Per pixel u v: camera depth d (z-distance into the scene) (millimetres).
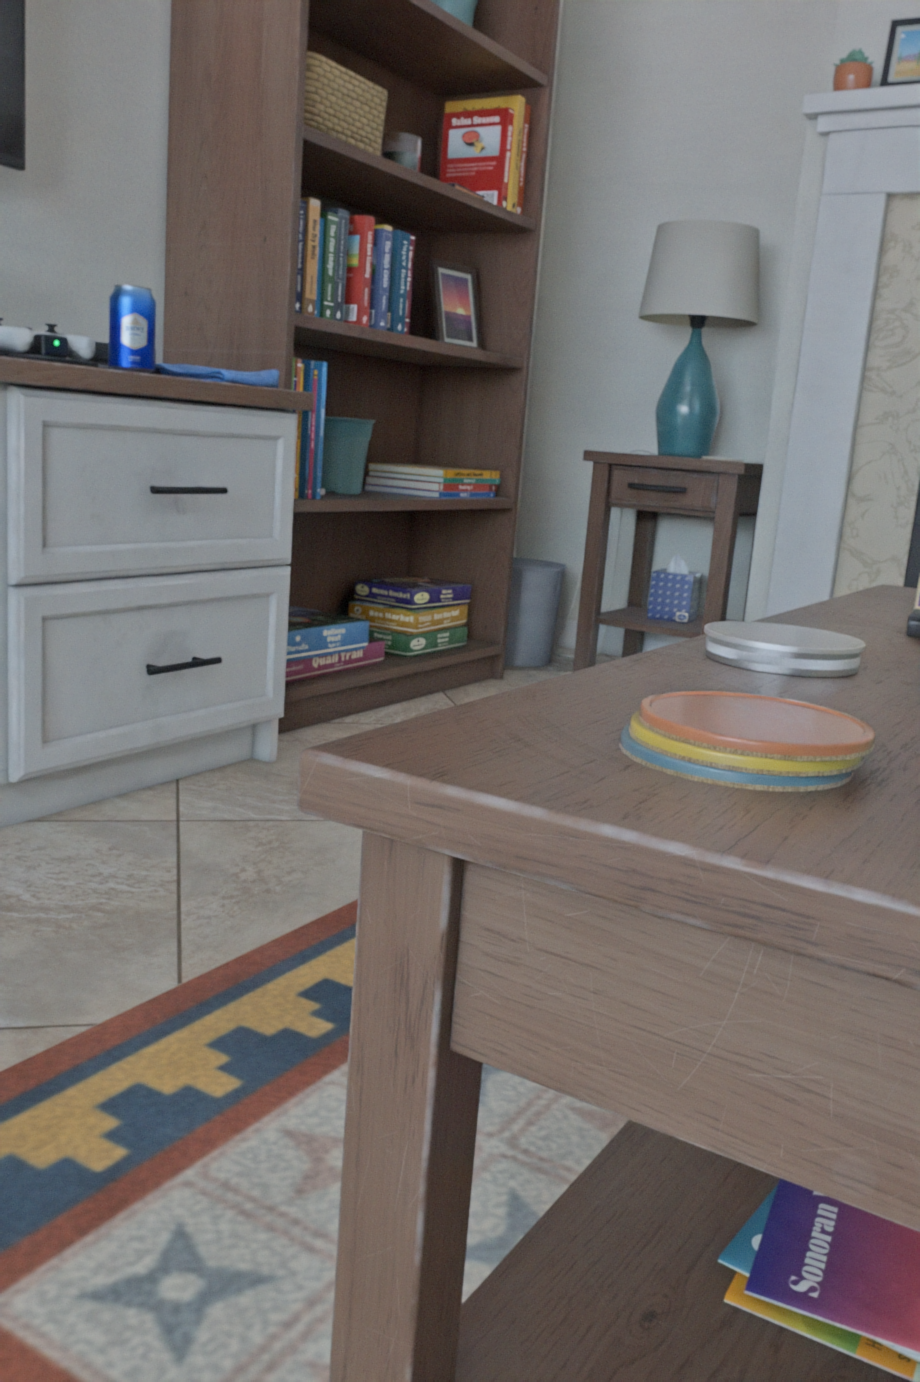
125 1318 770
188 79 2106
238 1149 958
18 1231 843
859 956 368
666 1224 701
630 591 3309
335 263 2210
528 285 2766
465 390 2894
